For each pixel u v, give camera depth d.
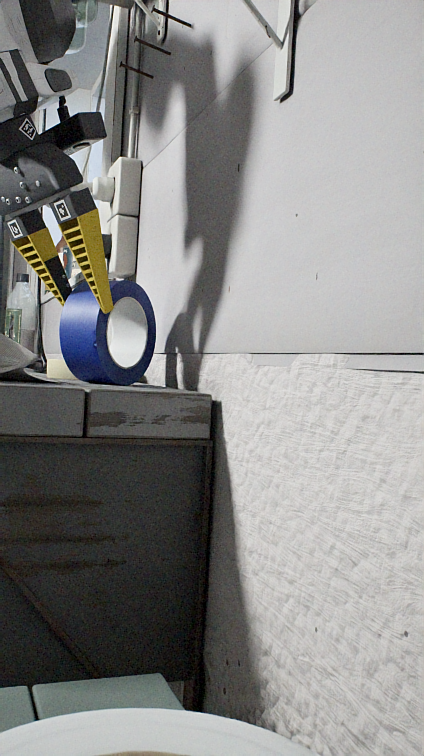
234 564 0.646
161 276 0.919
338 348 0.489
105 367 0.774
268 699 0.571
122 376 0.803
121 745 0.255
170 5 0.945
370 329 0.452
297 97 0.568
